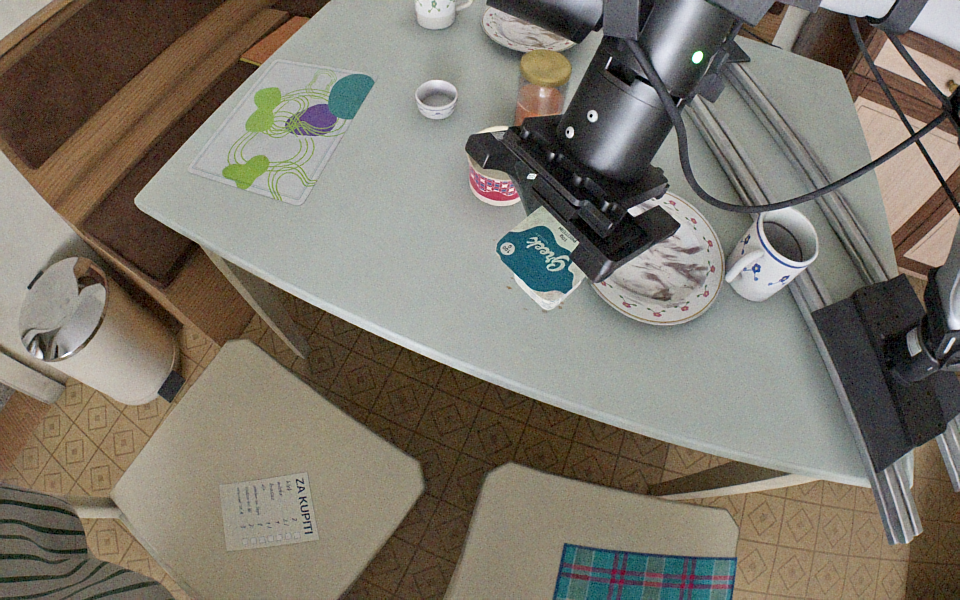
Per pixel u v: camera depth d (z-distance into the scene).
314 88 0.755
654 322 0.440
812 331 0.413
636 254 0.225
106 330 0.889
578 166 0.233
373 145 0.662
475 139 0.272
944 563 0.498
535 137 0.252
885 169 0.915
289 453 0.629
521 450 0.986
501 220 0.565
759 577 0.671
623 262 0.216
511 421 1.037
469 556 0.518
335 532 0.548
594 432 0.995
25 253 0.939
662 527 0.509
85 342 0.832
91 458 0.960
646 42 0.200
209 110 1.190
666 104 0.201
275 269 0.535
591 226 0.218
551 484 0.578
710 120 0.616
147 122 1.171
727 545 0.468
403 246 0.549
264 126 0.701
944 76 0.685
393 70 0.775
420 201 0.592
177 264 0.894
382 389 1.114
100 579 0.343
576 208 0.220
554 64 0.584
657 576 0.460
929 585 0.480
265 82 0.776
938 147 0.783
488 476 0.597
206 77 1.285
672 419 0.386
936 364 0.273
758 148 0.612
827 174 0.531
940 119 0.204
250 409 0.677
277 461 0.620
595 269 0.211
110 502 0.559
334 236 0.563
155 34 1.113
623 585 0.460
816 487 0.779
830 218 0.508
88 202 0.990
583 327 0.464
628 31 0.184
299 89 0.756
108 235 0.934
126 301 1.001
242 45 1.382
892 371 0.322
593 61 0.233
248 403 0.684
